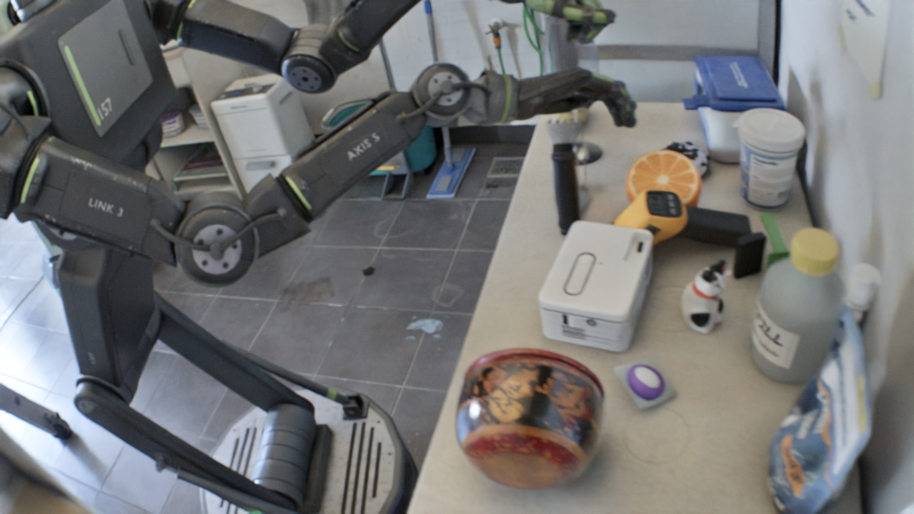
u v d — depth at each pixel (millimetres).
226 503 1237
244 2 2400
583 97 752
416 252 2184
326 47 811
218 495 1024
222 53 839
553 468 475
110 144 642
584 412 476
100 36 607
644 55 1030
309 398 1436
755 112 740
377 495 1213
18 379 2043
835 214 667
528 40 2243
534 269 761
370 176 2629
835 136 654
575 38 664
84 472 1644
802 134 687
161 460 975
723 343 625
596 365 636
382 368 1807
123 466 1649
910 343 419
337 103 2701
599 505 518
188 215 564
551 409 464
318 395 1439
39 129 486
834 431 410
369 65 2524
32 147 471
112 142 646
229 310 2125
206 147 2987
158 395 1861
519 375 480
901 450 409
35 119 488
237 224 581
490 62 2393
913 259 421
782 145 683
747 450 526
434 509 542
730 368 600
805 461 443
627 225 709
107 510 1526
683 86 1055
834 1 592
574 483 539
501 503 537
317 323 1997
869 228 539
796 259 502
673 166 748
